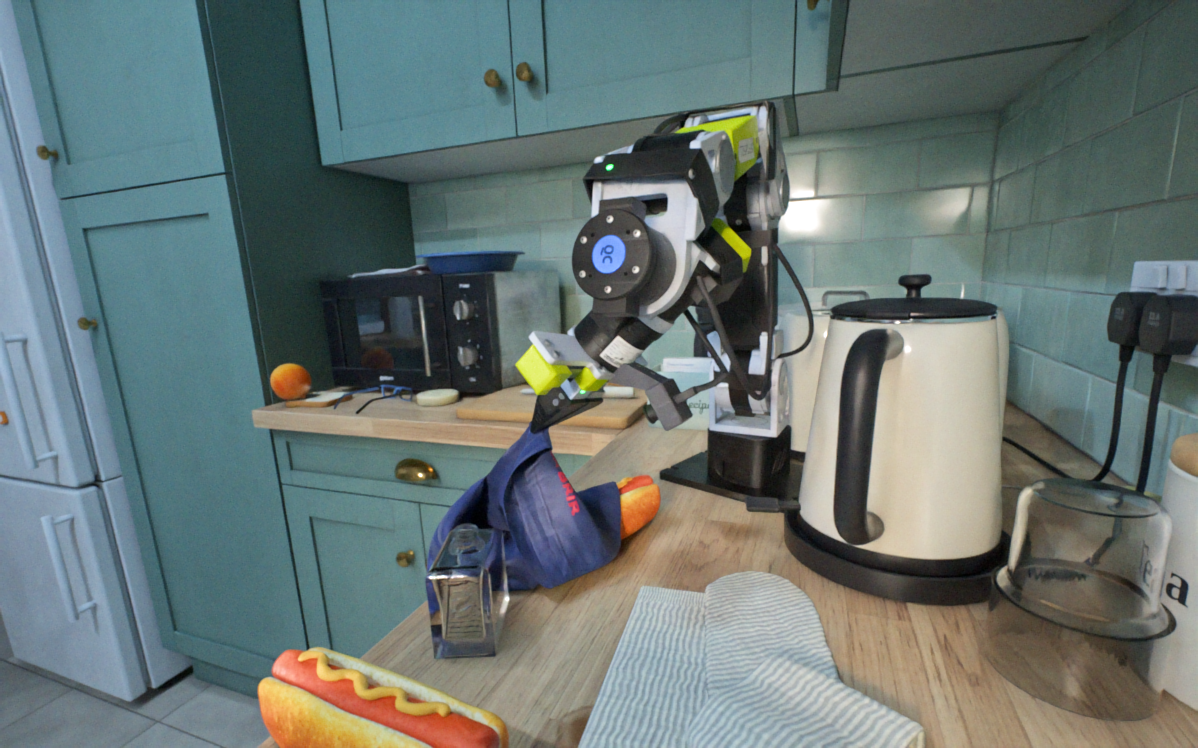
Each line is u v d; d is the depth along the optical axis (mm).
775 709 302
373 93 1268
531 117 1135
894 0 627
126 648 1558
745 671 350
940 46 768
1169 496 325
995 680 342
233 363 1268
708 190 372
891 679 346
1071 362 761
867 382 367
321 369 1387
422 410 1132
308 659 313
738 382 610
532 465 482
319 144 1343
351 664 316
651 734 307
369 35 1240
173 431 1404
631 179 390
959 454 411
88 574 1500
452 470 1101
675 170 354
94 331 1422
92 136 1278
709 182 371
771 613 411
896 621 402
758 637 383
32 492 1516
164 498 1480
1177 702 319
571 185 1472
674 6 1002
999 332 660
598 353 432
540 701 341
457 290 1177
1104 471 571
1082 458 705
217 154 1139
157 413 1412
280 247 1267
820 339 692
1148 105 608
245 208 1186
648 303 380
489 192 1561
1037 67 872
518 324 1274
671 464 750
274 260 1254
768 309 570
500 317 1199
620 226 344
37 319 1350
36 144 1335
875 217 1231
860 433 373
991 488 424
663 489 665
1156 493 566
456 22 1159
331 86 1296
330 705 286
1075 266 761
